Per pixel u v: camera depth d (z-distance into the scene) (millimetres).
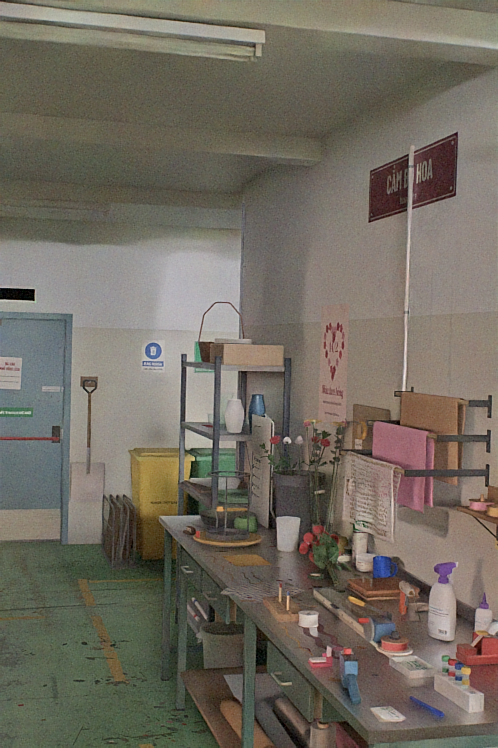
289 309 5852
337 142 5092
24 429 9301
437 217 3934
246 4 3087
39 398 9325
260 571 4288
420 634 3395
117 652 6050
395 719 2598
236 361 5742
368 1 3185
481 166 3588
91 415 9281
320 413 5254
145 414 9405
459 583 3693
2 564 8352
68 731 4799
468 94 3696
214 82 4265
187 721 4968
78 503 9279
